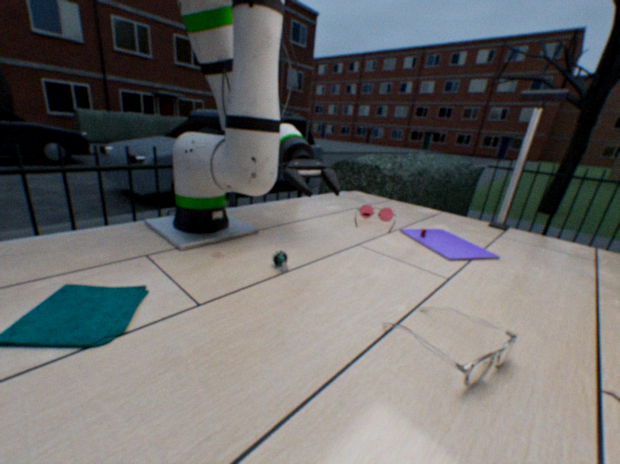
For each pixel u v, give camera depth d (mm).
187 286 550
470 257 782
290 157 814
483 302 582
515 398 366
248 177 638
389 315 513
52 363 359
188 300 507
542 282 692
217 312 482
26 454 263
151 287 536
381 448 294
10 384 327
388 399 349
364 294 574
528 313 557
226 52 705
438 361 416
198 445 282
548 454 302
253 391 344
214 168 673
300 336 442
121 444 277
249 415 315
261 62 579
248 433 297
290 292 559
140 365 367
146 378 349
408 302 559
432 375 390
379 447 294
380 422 320
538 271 753
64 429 286
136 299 487
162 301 498
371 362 404
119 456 267
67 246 669
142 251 676
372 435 306
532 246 943
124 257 640
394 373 388
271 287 571
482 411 344
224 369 372
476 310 552
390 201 1424
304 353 410
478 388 376
